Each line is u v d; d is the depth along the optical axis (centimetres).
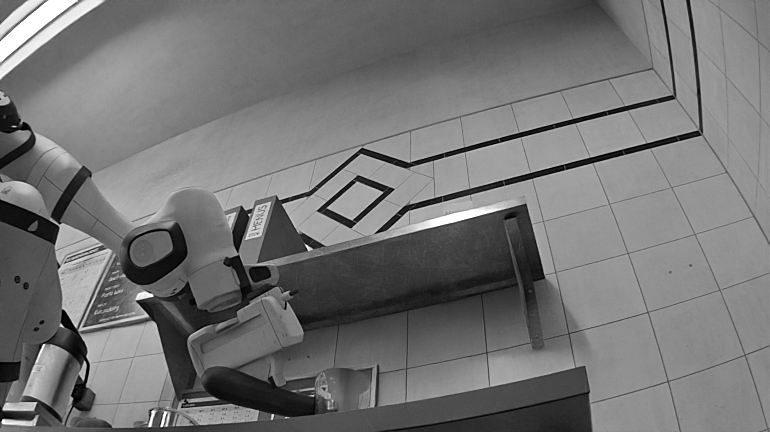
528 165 175.0
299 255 138.6
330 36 273.5
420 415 44.0
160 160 297.6
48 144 78.4
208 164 265.9
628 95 183.2
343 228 185.6
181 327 158.0
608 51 211.8
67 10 231.9
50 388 129.7
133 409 156.3
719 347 103.6
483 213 125.4
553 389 41.1
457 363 130.3
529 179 169.9
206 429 50.4
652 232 135.6
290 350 153.1
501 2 256.6
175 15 264.2
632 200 146.7
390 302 150.1
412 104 233.2
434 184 185.4
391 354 139.7
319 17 266.5
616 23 227.3
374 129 228.7
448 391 125.3
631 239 136.9
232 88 294.4
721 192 134.7
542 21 253.3
